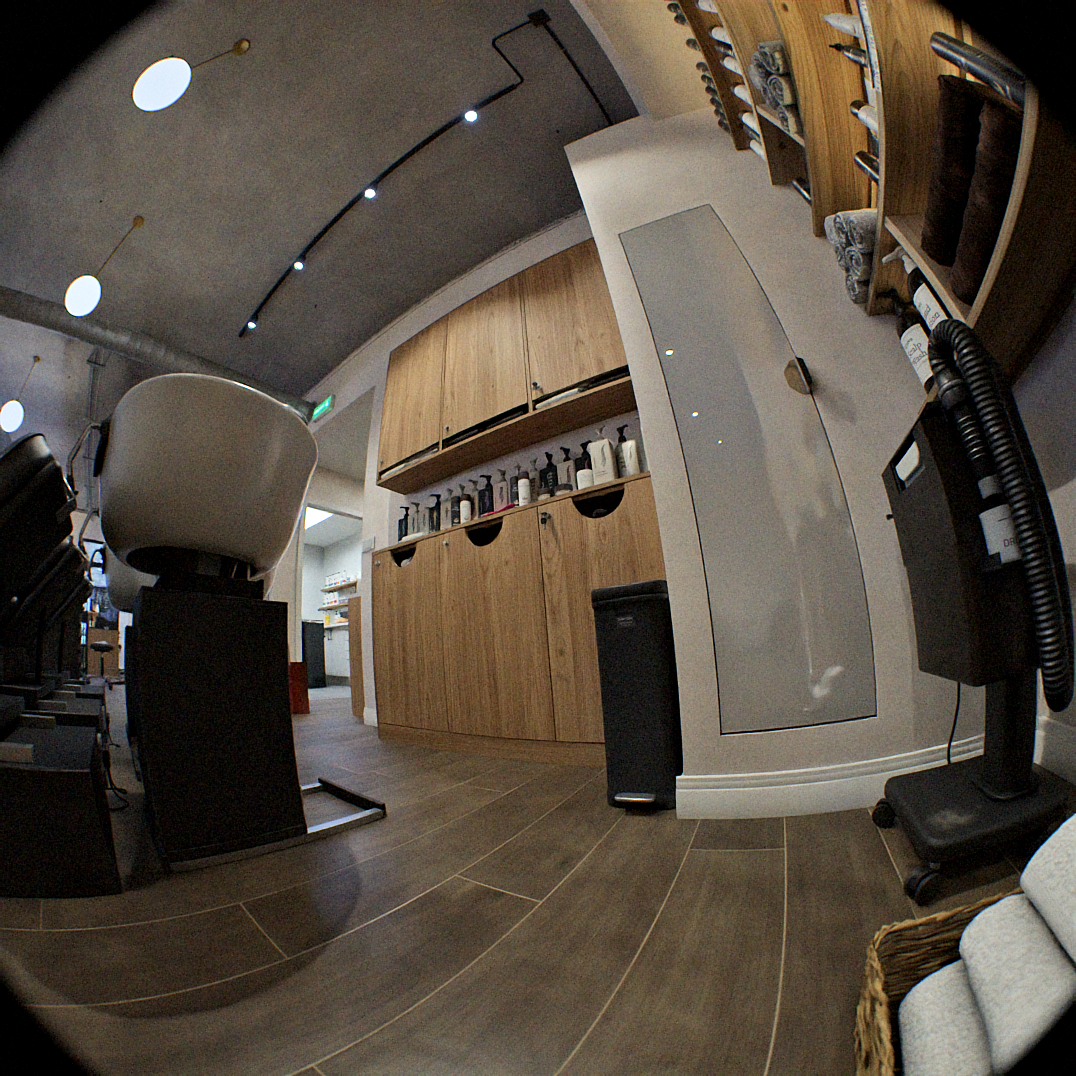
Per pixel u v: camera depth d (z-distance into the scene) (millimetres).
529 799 1010
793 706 712
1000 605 294
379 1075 141
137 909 240
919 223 350
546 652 1434
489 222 2089
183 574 606
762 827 640
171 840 411
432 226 2052
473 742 1544
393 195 1739
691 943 356
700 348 919
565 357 1589
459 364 1938
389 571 1952
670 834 705
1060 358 212
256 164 1165
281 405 677
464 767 1354
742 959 297
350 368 3089
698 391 911
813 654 708
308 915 407
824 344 747
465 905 501
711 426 886
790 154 669
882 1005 91
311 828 705
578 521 1442
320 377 3414
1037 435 344
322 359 3169
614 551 1356
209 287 1928
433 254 2298
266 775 639
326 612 6177
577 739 1322
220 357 2702
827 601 708
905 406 636
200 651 584
